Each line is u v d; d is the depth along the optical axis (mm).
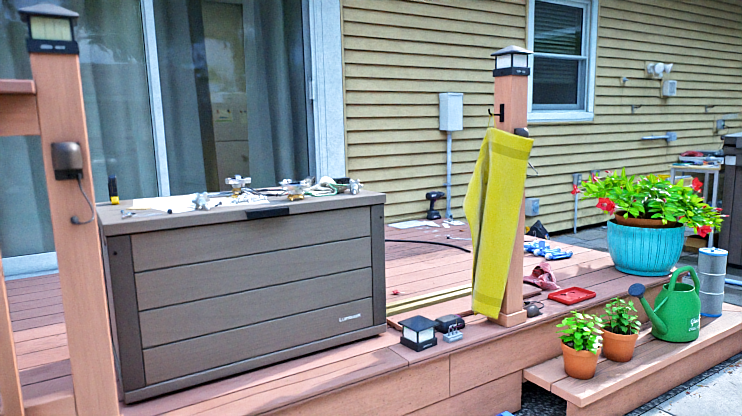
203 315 1560
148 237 1447
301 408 1547
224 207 1615
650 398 2178
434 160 4356
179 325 1525
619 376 2012
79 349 1202
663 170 6295
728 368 2451
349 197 1776
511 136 1861
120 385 1609
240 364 1641
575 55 5236
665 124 6207
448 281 2596
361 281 1856
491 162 1876
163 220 1454
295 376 1639
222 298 1586
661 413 2092
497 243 1900
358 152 3945
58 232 1149
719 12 6547
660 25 5892
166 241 1475
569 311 2171
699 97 6561
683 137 6479
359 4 3788
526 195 5025
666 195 2494
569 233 5507
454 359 1868
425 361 1767
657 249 2521
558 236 5379
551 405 2176
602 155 5609
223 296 1587
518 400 2105
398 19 3989
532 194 5071
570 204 5422
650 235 2518
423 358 1760
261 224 1623
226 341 1610
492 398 2017
